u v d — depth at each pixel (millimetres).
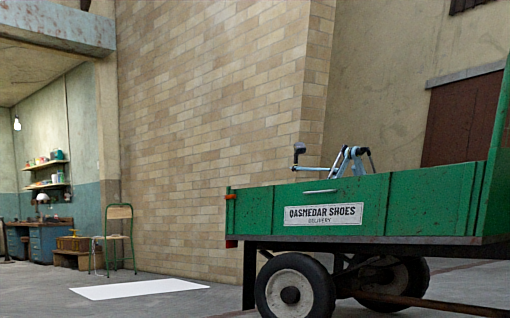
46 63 5790
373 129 6914
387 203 1949
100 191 5604
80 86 5893
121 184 5611
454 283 3923
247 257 2632
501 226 1791
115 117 5449
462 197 1739
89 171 6000
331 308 2253
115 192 5595
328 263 5596
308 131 3560
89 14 4814
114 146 5495
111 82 5356
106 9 5203
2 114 7928
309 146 3596
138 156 5237
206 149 4317
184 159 4589
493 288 3653
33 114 7223
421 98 6393
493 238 1771
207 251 4476
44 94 6795
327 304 2243
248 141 3899
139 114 5121
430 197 1829
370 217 2016
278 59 3585
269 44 3638
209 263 4474
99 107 5363
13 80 6468
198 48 4261
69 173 6488
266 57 3671
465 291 3571
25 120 7519
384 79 6736
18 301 3752
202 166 4388
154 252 5218
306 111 3509
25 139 7638
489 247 1889
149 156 5064
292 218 2329
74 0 4983
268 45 3646
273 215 2422
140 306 3388
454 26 6050
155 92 4842
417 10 6353
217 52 4078
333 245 2403
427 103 6343
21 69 6009
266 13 3636
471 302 3189
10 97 7342
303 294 2387
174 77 4571
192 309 3225
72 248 5854
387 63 6689
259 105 3769
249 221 2560
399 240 1936
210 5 4090
